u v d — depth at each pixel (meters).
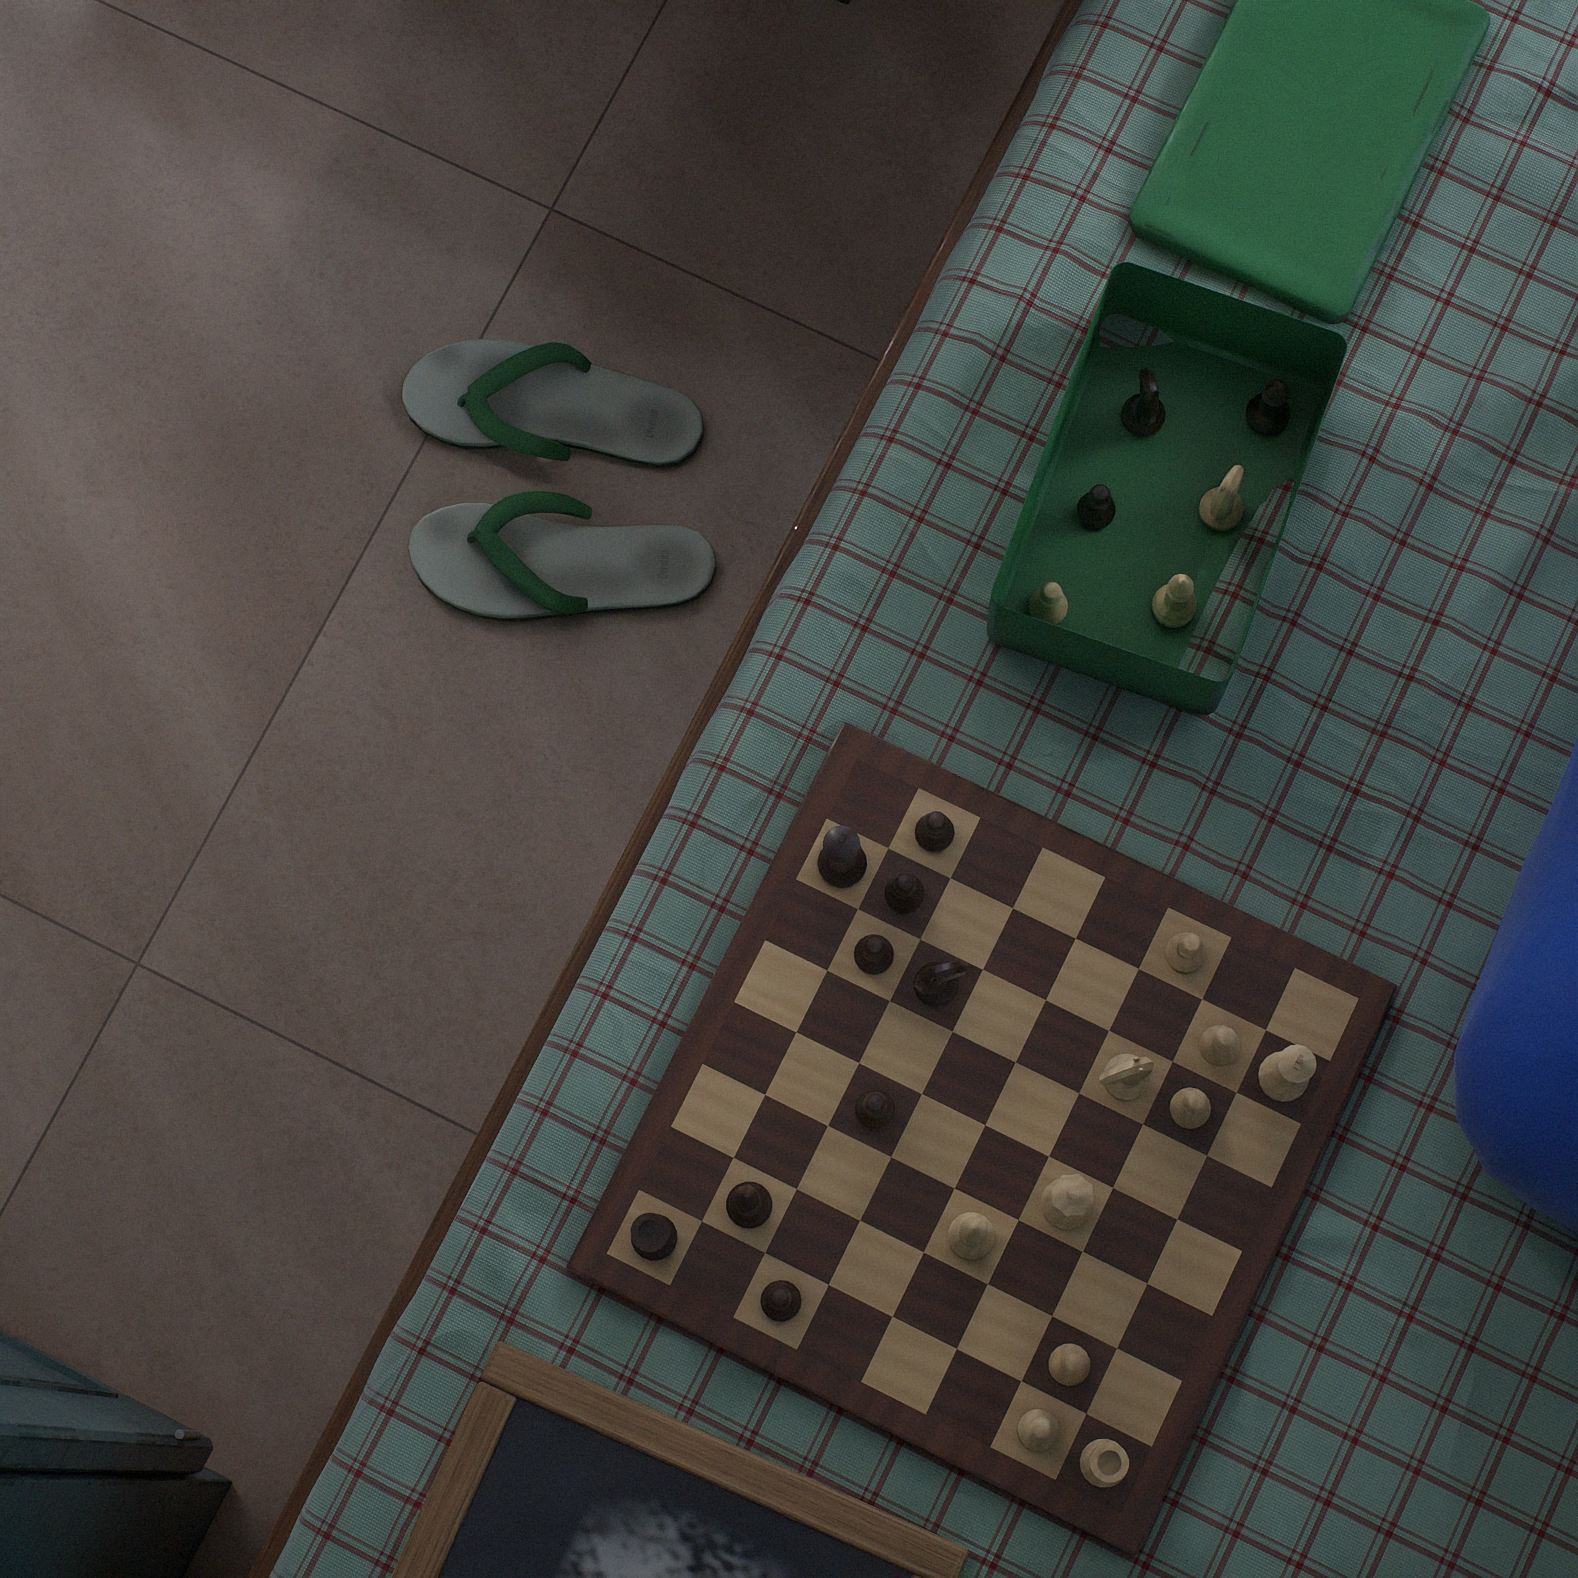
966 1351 1.563
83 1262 2.029
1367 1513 1.552
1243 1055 1.593
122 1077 2.055
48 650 2.122
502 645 2.116
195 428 2.156
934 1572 1.542
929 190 2.184
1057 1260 1.572
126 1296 2.023
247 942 2.074
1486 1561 1.547
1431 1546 1.548
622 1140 1.599
